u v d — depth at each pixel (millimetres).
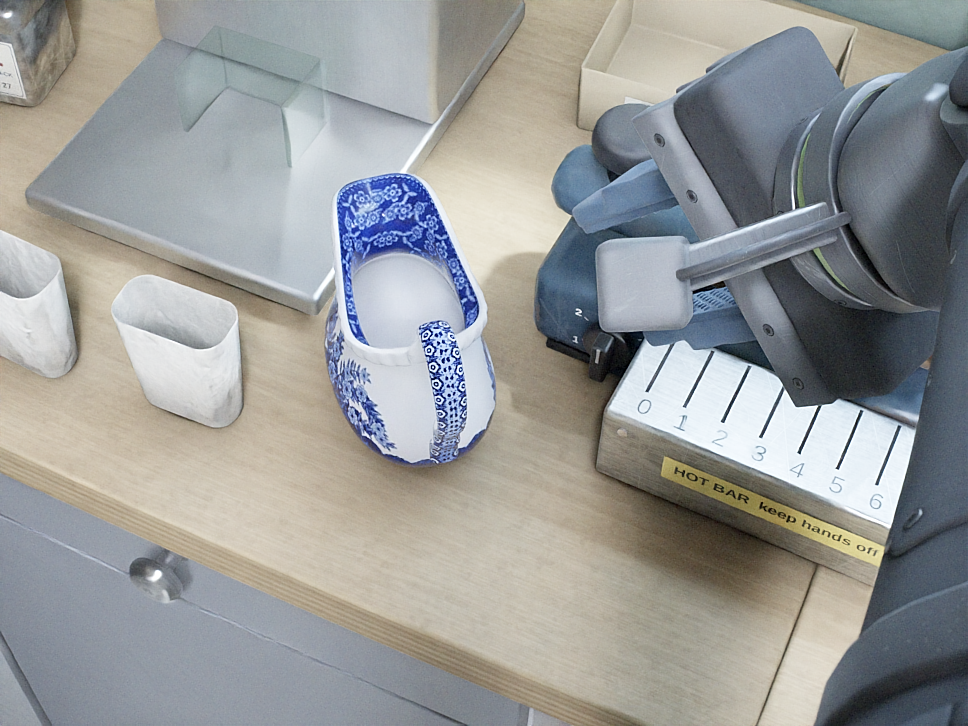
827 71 446
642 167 521
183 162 873
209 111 900
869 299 418
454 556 738
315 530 746
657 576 733
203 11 902
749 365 737
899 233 391
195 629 952
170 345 723
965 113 350
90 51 967
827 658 705
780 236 385
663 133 459
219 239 836
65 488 777
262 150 880
